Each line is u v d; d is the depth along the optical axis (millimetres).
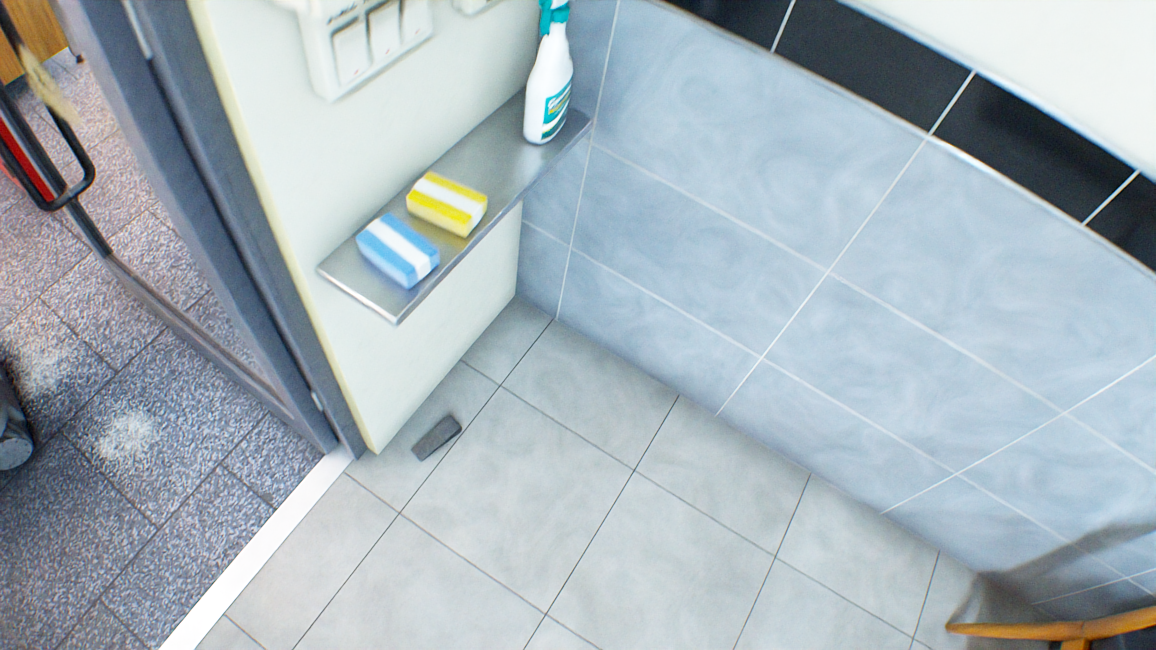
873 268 1021
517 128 1047
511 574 1342
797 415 1427
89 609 1151
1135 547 1101
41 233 1616
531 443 1512
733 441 1589
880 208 934
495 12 899
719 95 949
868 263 1019
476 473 1453
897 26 729
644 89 1016
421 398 1506
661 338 1502
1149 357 826
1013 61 686
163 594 1200
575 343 1678
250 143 633
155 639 1149
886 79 788
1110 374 888
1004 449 1135
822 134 900
